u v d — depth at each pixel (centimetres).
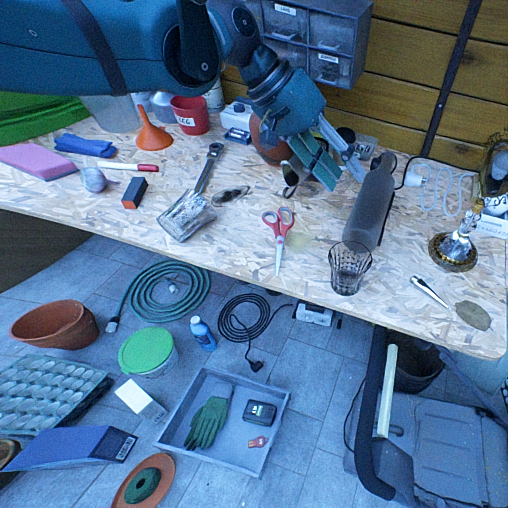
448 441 109.6
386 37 85.9
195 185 86.0
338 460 132.3
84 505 121.8
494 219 81.7
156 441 120.7
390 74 92.1
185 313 163.7
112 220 75.6
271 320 167.7
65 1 35.2
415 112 97.6
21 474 127.1
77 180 82.4
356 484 128.0
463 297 72.3
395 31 84.3
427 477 103.3
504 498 106.4
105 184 79.5
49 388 133.8
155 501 120.9
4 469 109.3
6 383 133.9
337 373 154.2
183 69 42.5
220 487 123.7
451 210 90.6
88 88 37.9
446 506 78.3
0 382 134.0
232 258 72.4
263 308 170.6
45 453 110.3
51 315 144.4
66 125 94.6
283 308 172.7
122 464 126.7
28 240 164.4
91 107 98.9
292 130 59.1
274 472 127.7
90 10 36.2
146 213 78.1
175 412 126.6
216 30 45.1
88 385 134.5
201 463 127.5
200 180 85.9
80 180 82.5
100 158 88.5
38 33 34.7
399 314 67.8
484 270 78.0
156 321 159.4
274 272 71.2
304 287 69.5
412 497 66.5
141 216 77.3
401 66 89.8
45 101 90.4
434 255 77.3
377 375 69.0
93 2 36.6
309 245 77.1
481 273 77.3
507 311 113.9
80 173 77.6
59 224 172.5
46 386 132.6
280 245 75.1
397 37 85.1
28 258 166.9
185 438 130.5
